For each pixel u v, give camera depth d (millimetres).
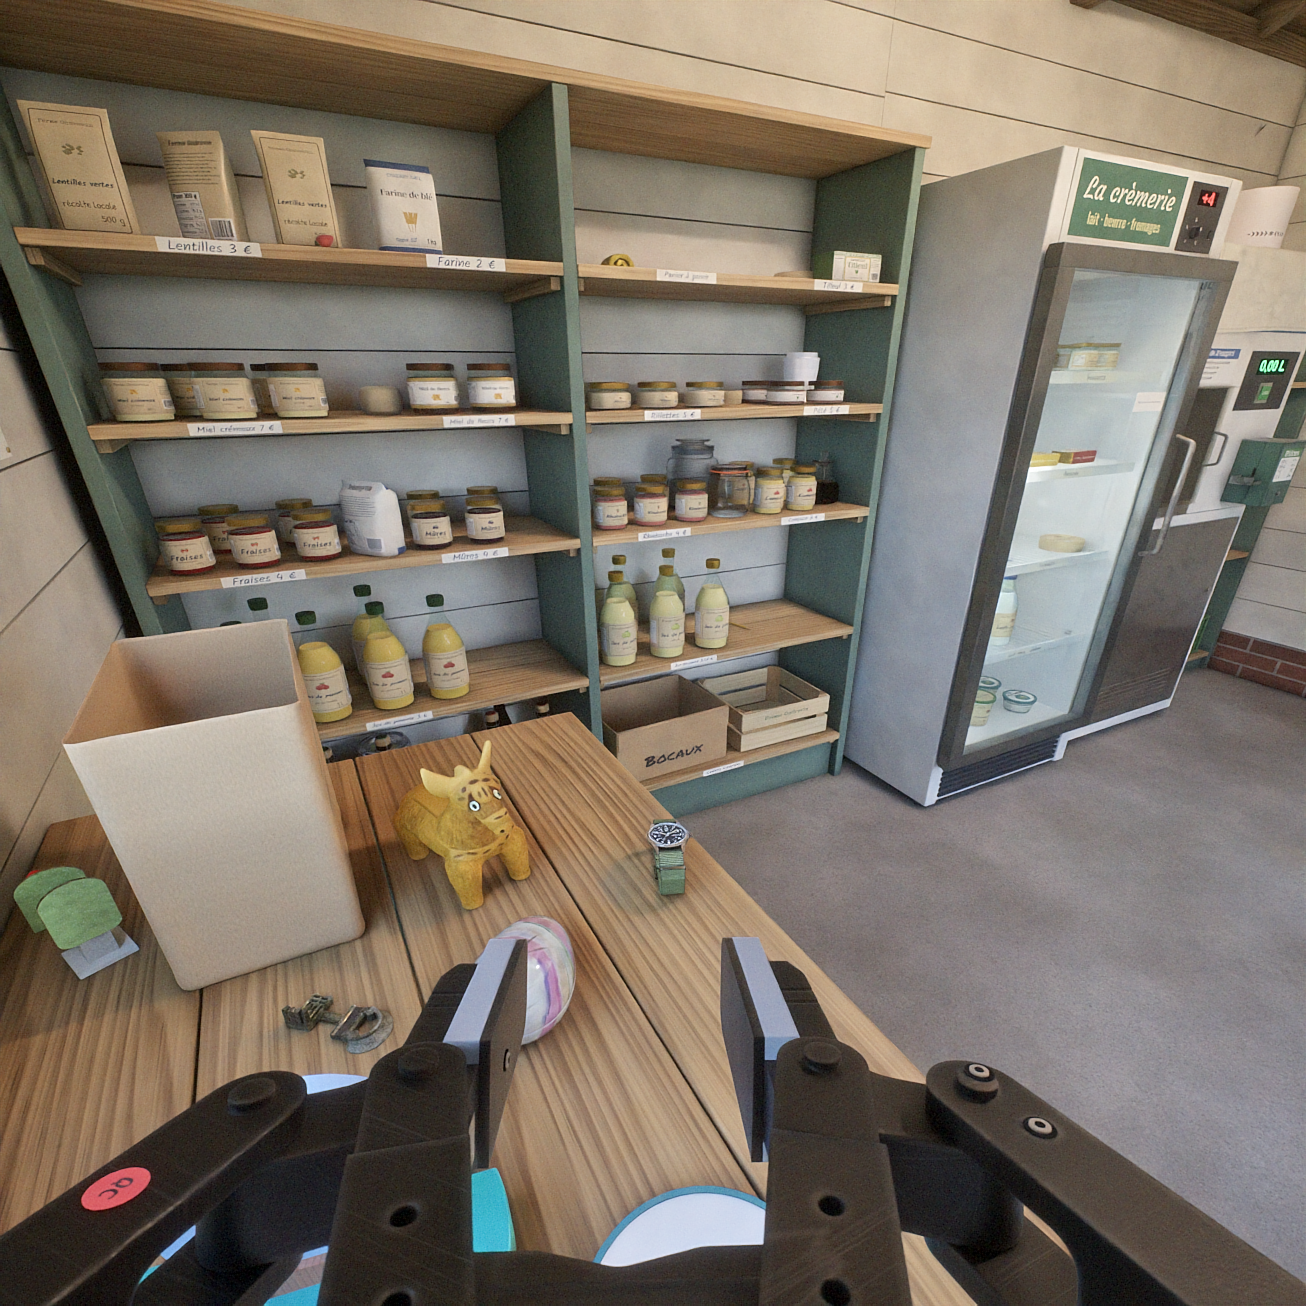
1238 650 2961
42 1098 454
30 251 980
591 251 1593
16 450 936
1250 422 2104
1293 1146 1178
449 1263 61
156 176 1227
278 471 1494
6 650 747
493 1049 105
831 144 1482
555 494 1587
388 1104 87
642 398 1510
